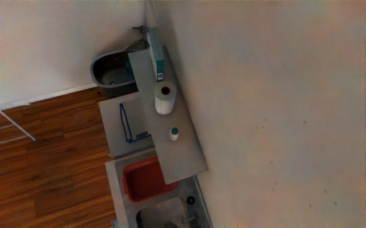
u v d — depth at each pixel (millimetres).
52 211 2226
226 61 574
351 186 302
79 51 1954
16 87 2178
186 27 825
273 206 541
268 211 576
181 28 893
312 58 307
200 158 1122
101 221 2240
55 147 2414
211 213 1371
